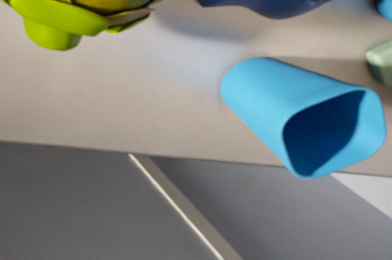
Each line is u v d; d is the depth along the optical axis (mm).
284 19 456
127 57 429
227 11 437
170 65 444
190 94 461
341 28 478
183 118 470
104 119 448
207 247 642
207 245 646
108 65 427
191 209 711
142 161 809
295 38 468
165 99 456
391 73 496
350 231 775
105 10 321
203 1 419
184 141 481
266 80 419
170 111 463
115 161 792
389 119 543
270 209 775
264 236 700
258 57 457
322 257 688
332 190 897
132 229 637
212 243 648
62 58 414
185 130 476
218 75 461
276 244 689
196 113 472
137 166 795
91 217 638
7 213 603
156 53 435
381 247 754
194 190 770
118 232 623
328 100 444
